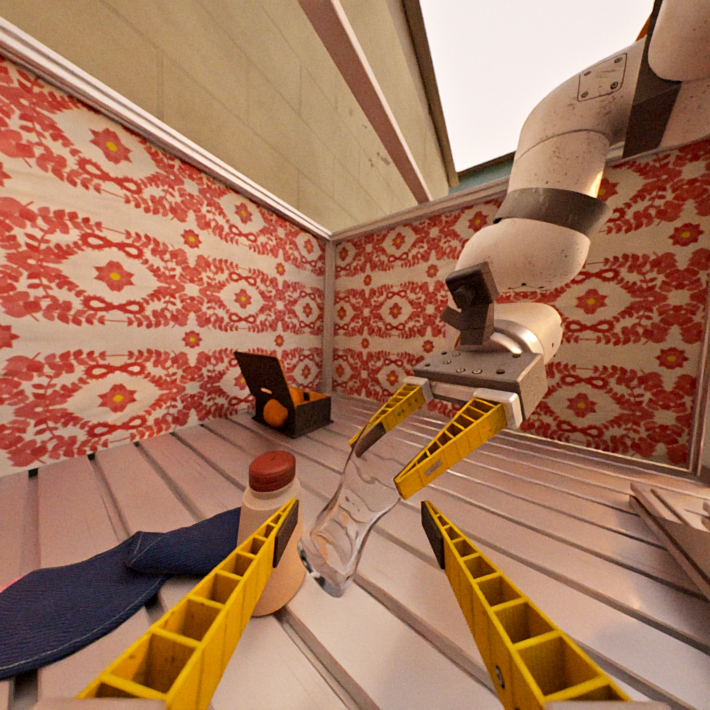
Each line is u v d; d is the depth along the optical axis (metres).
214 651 0.057
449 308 0.284
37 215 0.316
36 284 0.318
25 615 0.156
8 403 0.306
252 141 0.673
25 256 0.310
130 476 0.315
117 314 0.387
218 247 0.515
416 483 0.122
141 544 0.198
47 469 0.324
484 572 0.083
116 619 0.156
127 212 0.390
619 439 0.431
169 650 0.055
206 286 0.500
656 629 0.170
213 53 0.574
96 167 0.358
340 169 1.023
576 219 0.195
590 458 0.419
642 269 0.409
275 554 0.095
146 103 0.476
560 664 0.056
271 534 0.096
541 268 0.213
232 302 0.550
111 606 0.163
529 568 0.206
